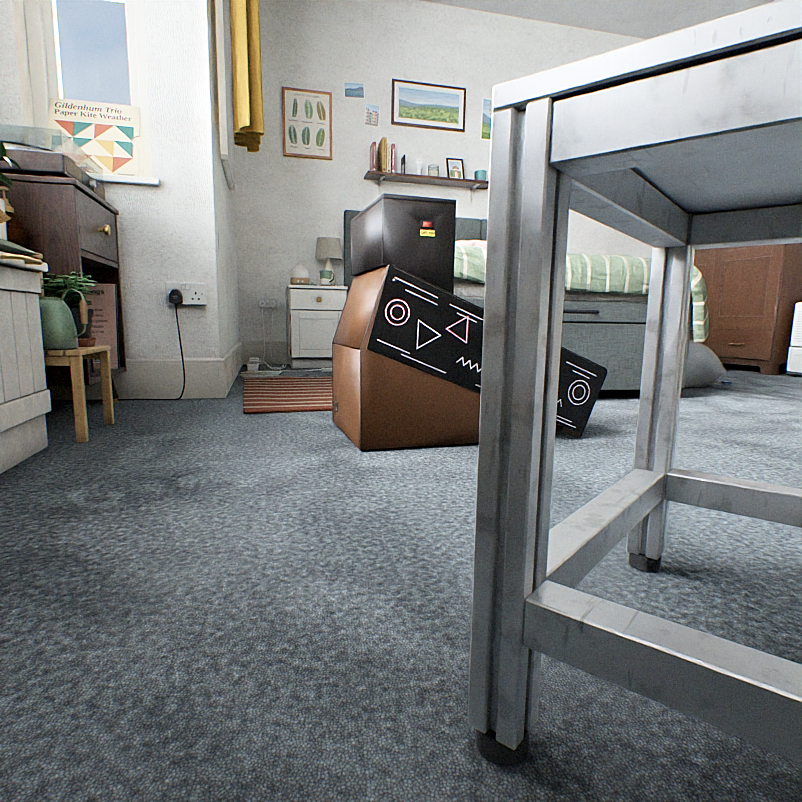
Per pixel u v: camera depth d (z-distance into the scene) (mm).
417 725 430
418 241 1293
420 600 623
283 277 3813
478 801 363
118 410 1859
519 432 348
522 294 336
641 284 2217
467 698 462
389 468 1180
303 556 734
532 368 337
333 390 1651
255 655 516
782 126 251
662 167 448
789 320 3589
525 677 380
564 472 1170
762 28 246
